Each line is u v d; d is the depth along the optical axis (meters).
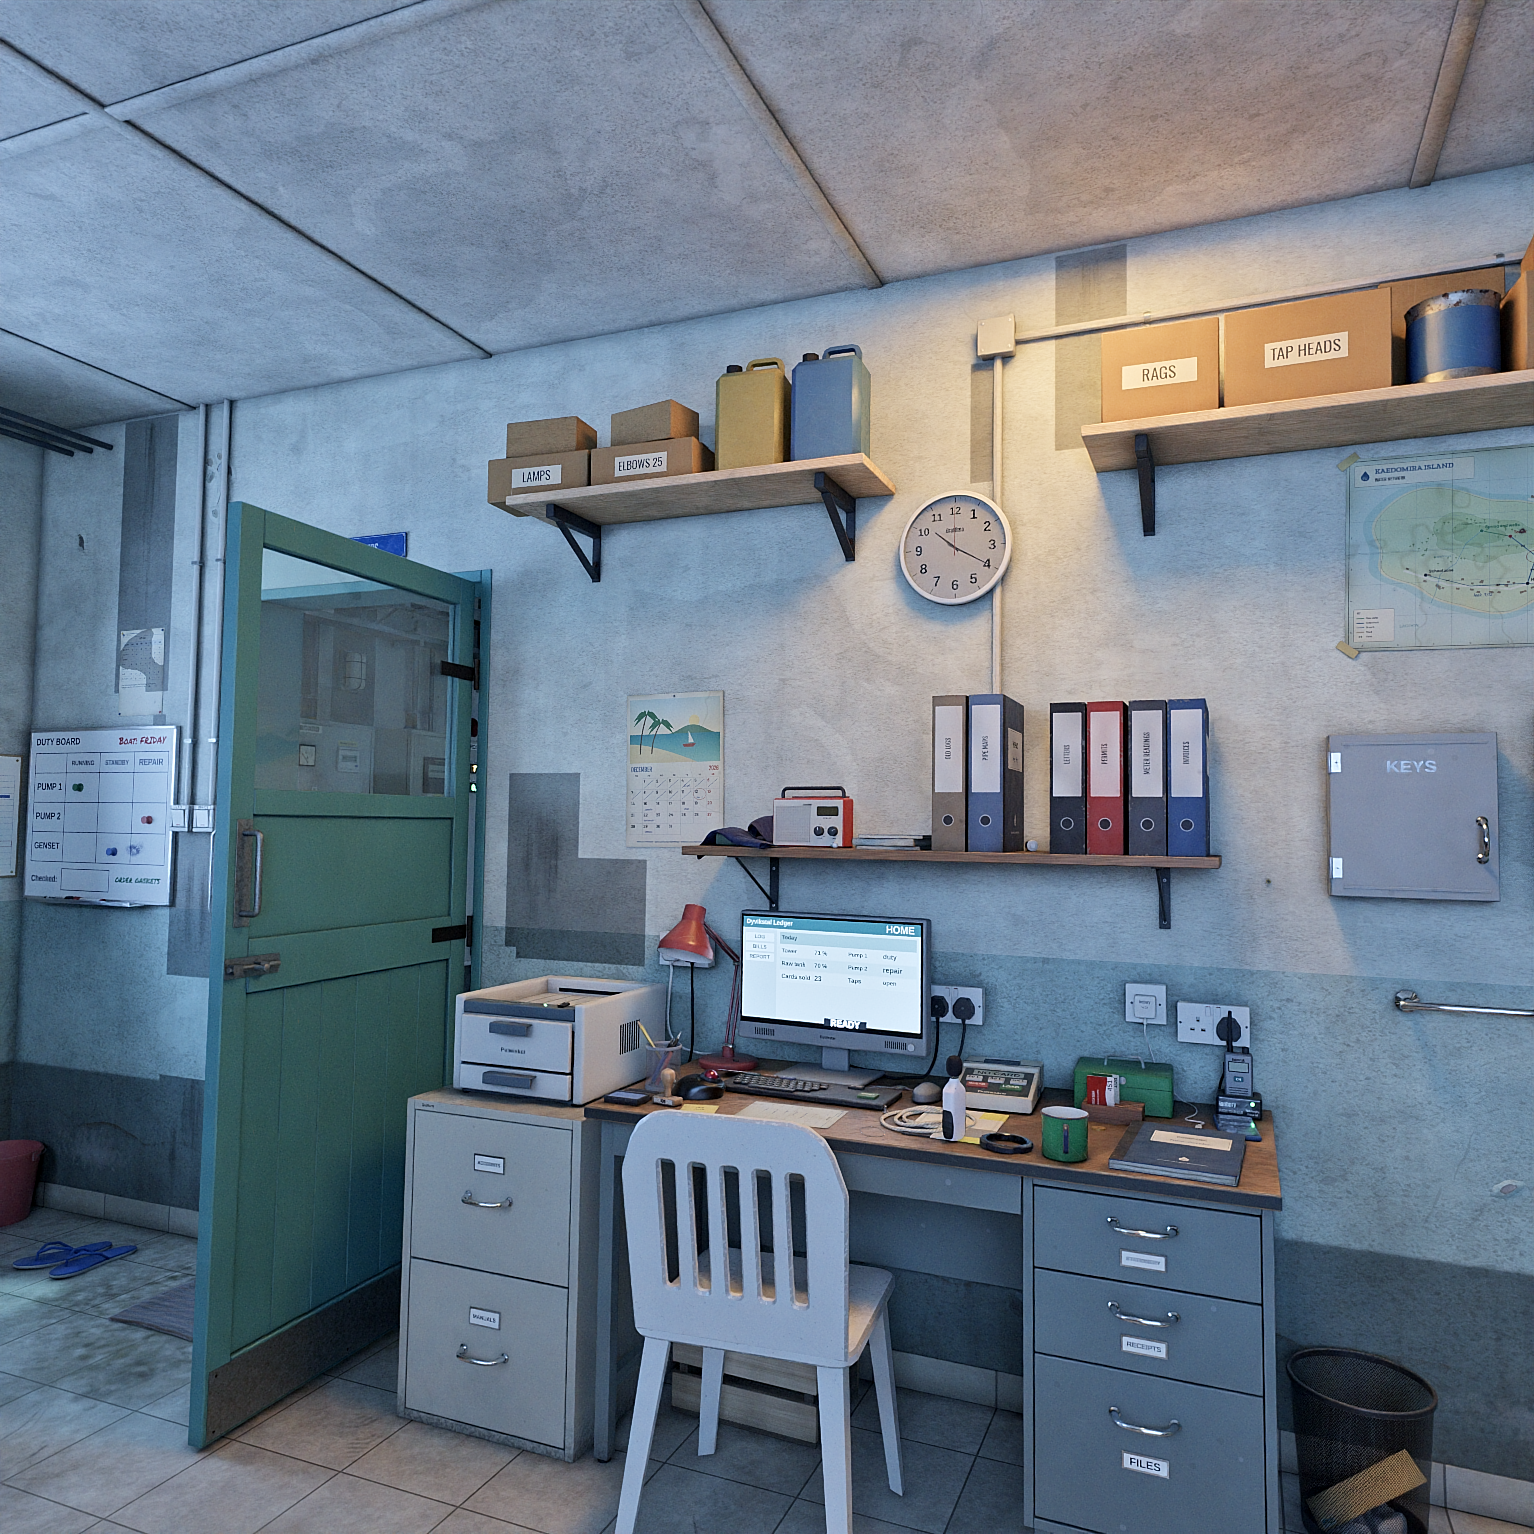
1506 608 2.324
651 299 2.996
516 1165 2.475
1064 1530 2.002
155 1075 3.745
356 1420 2.542
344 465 3.572
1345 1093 2.390
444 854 3.195
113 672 3.930
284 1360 2.615
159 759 3.798
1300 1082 2.424
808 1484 2.316
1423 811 2.287
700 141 2.305
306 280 2.924
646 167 2.398
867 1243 2.715
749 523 3.007
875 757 2.834
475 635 6.440
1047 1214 2.042
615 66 2.083
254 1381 2.533
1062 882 2.639
